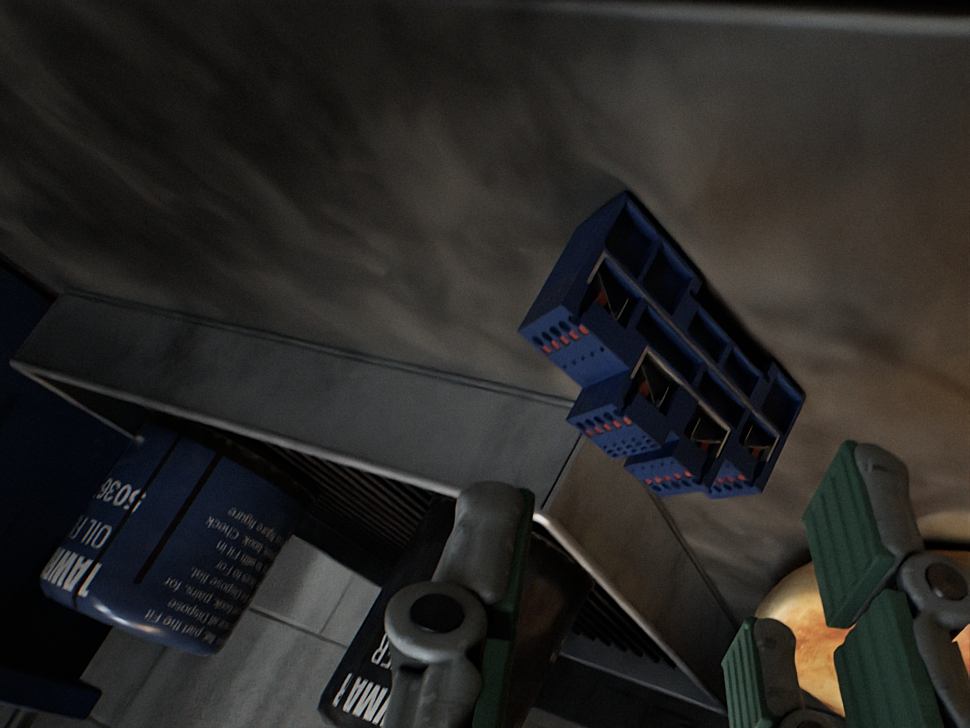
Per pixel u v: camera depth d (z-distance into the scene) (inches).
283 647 33.56
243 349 14.10
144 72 8.40
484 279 9.56
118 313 15.46
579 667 28.75
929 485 9.91
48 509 23.91
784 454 10.68
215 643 17.37
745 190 6.61
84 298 15.95
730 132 6.13
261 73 7.67
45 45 8.65
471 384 12.39
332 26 6.74
